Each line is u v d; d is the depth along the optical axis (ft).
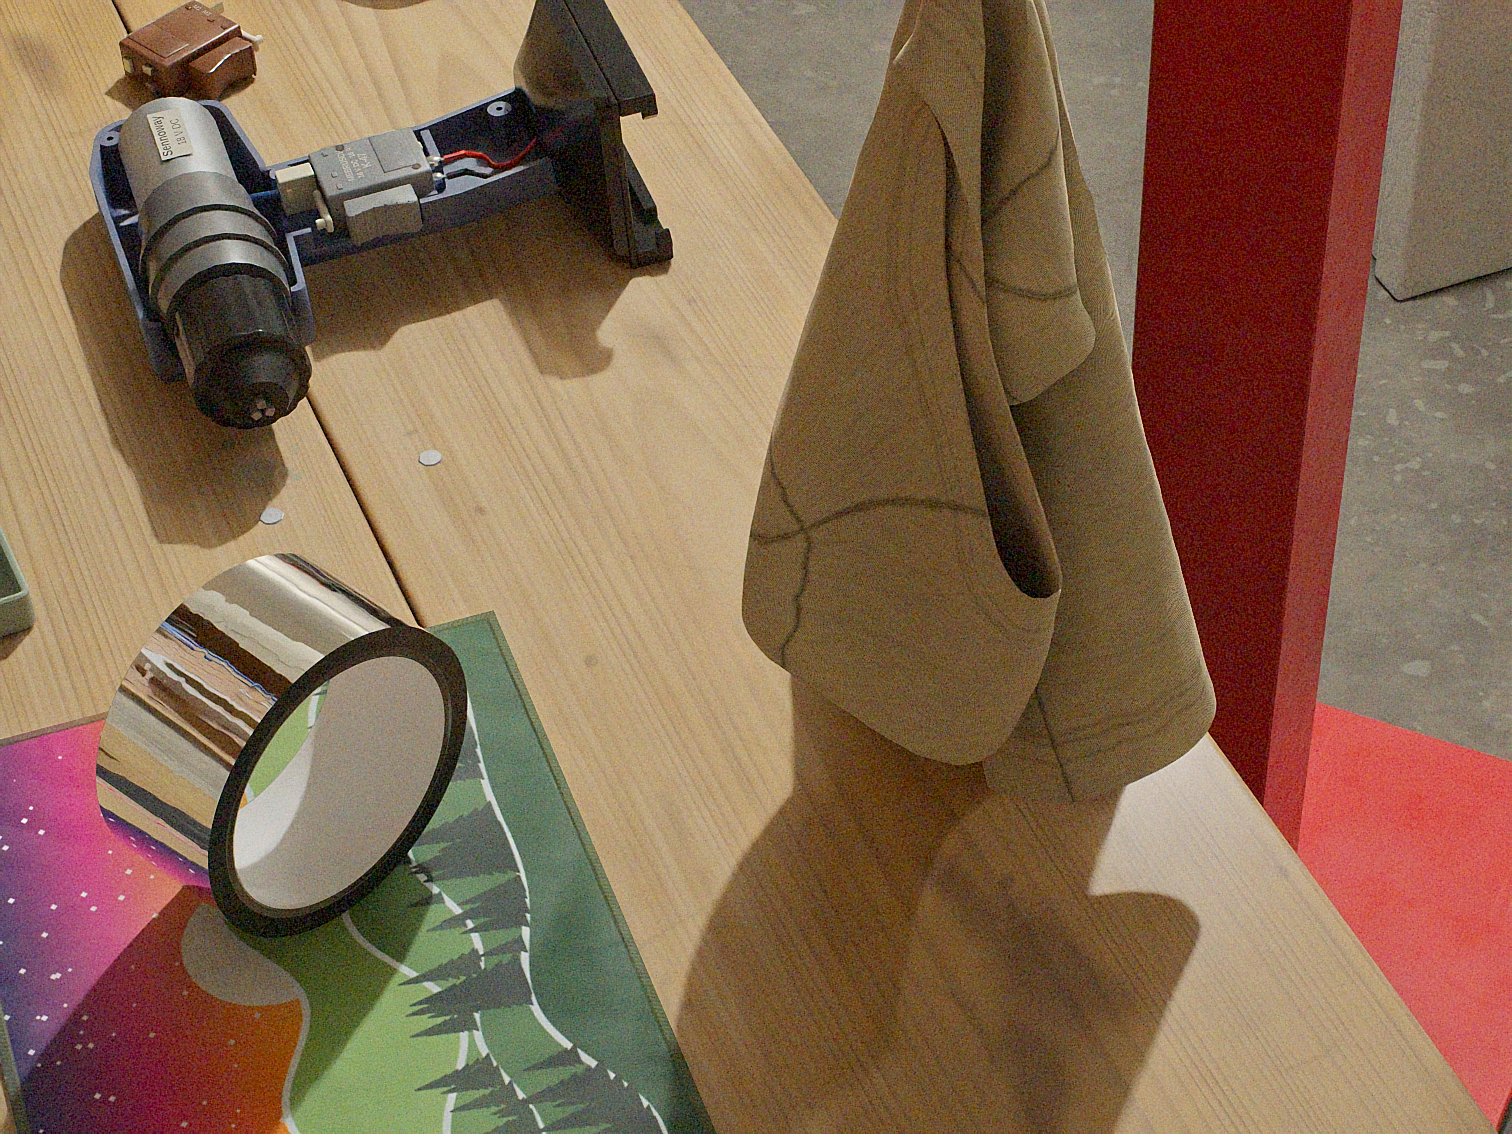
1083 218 2.875
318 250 3.902
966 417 2.909
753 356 3.858
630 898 3.249
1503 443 8.145
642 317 3.918
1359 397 8.290
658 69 4.295
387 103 4.258
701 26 9.599
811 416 3.014
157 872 3.286
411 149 3.940
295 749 3.405
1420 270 8.509
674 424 3.773
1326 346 5.697
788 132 9.200
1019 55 2.733
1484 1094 6.623
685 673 3.476
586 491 3.693
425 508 3.681
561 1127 3.039
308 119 4.237
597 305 3.937
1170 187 5.519
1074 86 9.318
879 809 3.325
